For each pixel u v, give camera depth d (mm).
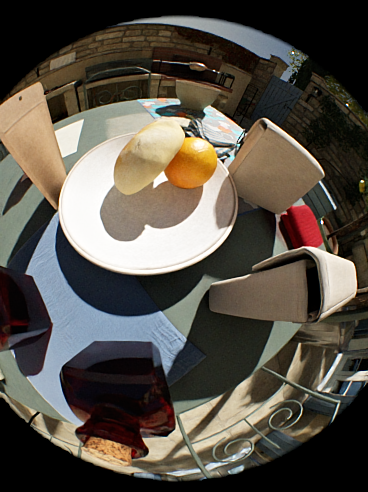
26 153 64
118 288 147
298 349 850
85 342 118
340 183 1258
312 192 1116
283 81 882
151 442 352
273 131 99
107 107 300
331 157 1194
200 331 148
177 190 192
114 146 171
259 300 77
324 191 939
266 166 146
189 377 126
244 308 90
